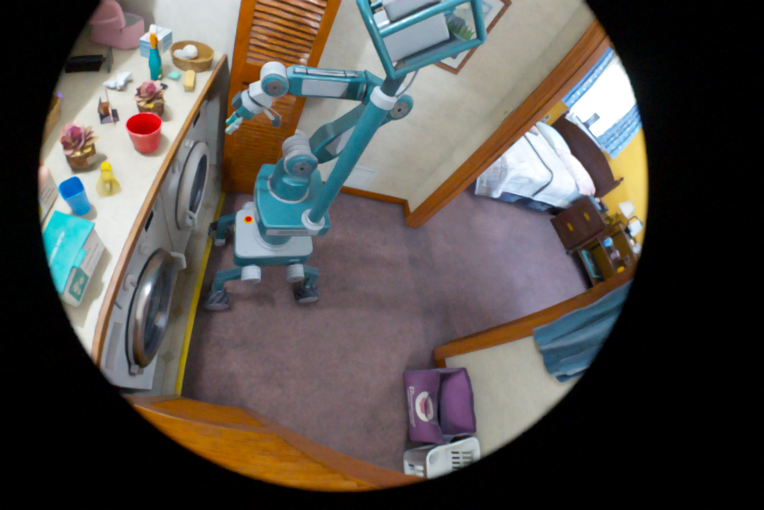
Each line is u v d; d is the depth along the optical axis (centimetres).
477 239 261.2
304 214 97.4
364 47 135.6
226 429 41.0
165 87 100.0
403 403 143.2
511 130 152.6
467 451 118.3
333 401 131.9
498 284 233.7
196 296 138.3
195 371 117.2
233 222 142.3
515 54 139.5
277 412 119.5
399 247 216.1
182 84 106.8
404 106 76.6
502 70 147.4
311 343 147.0
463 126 179.9
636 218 253.0
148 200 72.4
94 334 48.1
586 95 353.6
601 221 284.5
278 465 22.5
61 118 74.1
